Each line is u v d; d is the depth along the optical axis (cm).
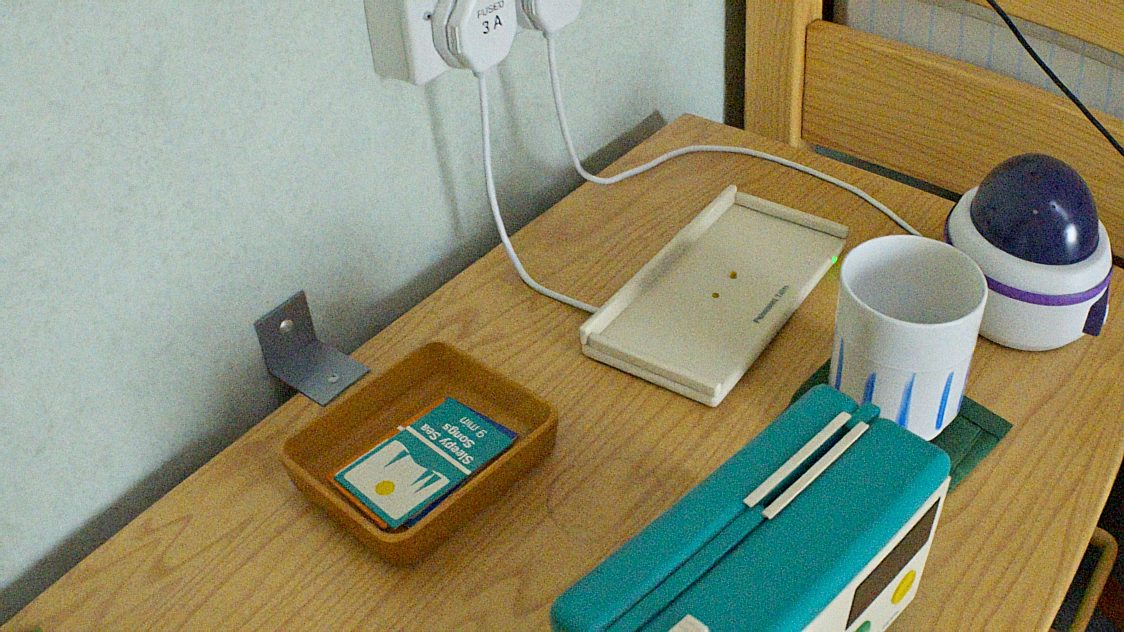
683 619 36.3
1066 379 60.1
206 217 57.2
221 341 61.4
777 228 72.5
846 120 93.3
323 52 59.6
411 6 58.3
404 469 56.9
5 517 51.6
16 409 50.5
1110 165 77.2
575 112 81.8
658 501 55.4
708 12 92.3
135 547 54.3
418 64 60.6
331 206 64.9
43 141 46.6
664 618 36.9
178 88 52.4
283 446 55.9
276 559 53.5
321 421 57.7
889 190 77.7
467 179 74.5
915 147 89.9
